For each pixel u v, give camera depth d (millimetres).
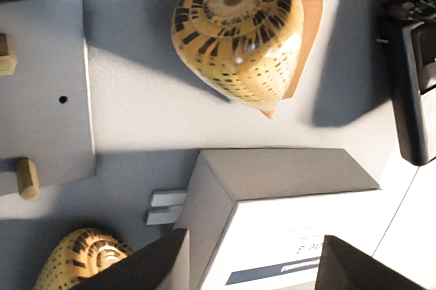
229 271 258
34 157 205
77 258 221
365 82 281
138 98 219
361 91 285
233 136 261
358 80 277
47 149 206
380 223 414
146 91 219
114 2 185
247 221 236
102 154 230
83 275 217
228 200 232
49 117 197
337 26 243
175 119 236
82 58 187
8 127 190
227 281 264
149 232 281
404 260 505
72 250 224
